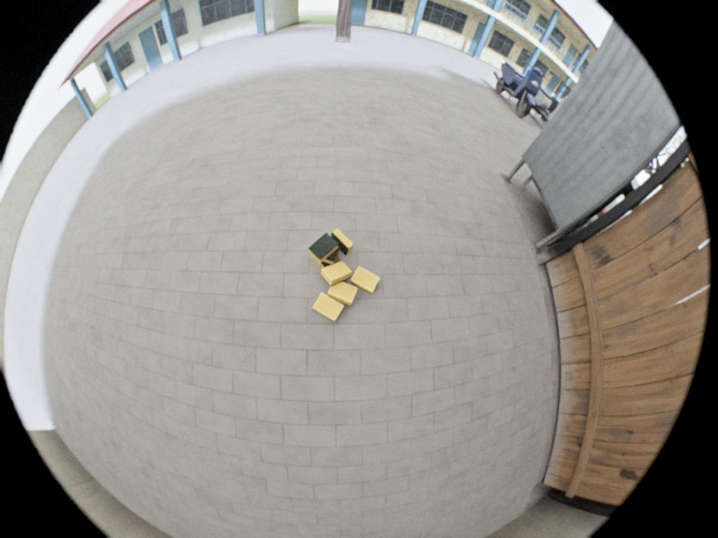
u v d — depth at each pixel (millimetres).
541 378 755
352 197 1030
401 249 949
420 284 896
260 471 531
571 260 763
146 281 757
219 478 471
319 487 531
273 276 847
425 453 619
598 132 361
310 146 1157
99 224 822
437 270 929
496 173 1301
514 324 865
